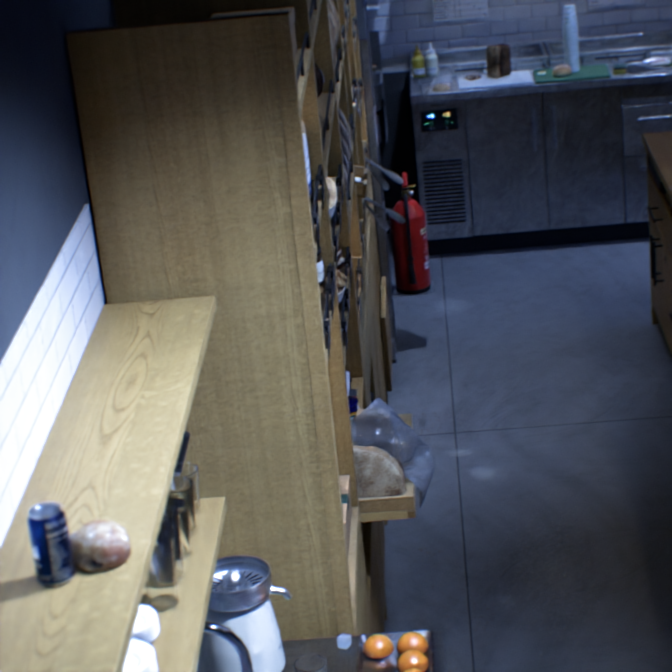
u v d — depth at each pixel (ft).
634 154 30.421
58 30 12.387
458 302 29.184
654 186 25.904
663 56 31.332
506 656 19.131
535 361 26.583
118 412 11.191
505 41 32.078
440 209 30.863
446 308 28.981
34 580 9.247
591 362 26.347
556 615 19.814
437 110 30.215
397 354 27.350
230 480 13.771
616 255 30.568
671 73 29.828
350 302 18.662
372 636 13.824
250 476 13.754
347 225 18.351
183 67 12.584
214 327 13.305
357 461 16.191
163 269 13.145
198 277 13.162
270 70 12.577
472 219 31.123
